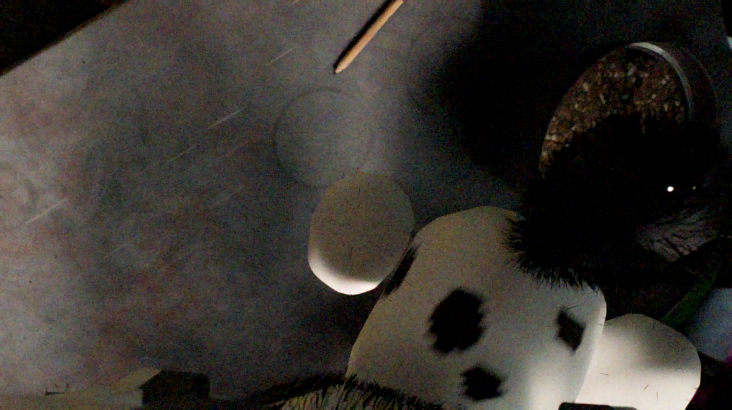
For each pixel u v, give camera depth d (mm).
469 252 197
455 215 218
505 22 567
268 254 560
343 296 601
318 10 506
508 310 185
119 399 114
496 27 566
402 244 248
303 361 609
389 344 198
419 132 573
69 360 527
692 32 646
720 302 802
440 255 201
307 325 598
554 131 478
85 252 503
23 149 463
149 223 513
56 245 493
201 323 559
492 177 584
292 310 587
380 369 208
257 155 527
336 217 234
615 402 223
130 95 477
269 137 525
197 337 562
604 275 138
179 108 492
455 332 185
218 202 528
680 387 212
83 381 537
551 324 185
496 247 196
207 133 506
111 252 510
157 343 550
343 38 520
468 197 615
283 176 541
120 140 485
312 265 257
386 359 203
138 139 489
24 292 496
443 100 571
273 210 548
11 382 516
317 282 586
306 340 603
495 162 533
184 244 530
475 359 183
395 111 558
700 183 114
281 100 519
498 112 520
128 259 517
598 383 226
